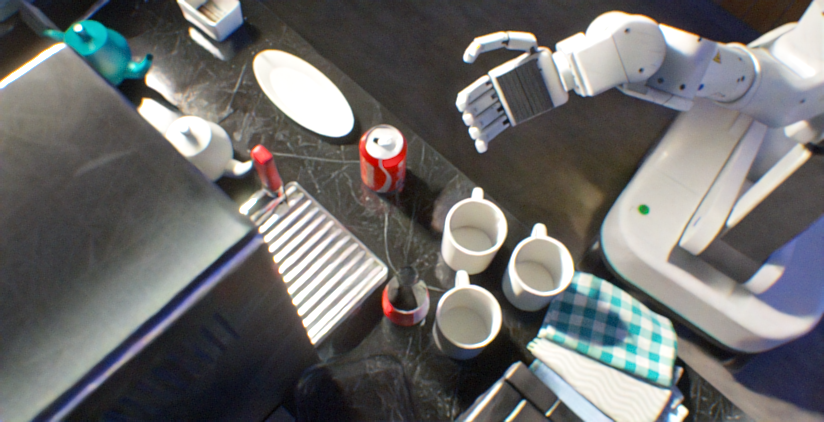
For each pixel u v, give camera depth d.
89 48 0.998
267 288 0.543
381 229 1.005
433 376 0.922
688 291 1.558
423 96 2.155
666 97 0.873
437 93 2.162
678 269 1.557
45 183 0.472
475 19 2.286
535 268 0.985
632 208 1.613
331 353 0.928
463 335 0.941
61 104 0.498
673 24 2.317
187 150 0.939
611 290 0.979
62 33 1.030
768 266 1.441
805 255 1.586
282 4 2.274
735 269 1.471
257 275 0.506
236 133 1.058
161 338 0.449
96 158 0.482
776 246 1.386
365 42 2.228
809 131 1.153
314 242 0.958
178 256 0.456
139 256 0.454
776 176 1.308
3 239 0.455
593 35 0.889
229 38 1.128
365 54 2.209
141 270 0.450
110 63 1.024
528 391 0.571
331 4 2.283
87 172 0.477
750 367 1.855
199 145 0.943
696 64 0.861
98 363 0.426
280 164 1.040
